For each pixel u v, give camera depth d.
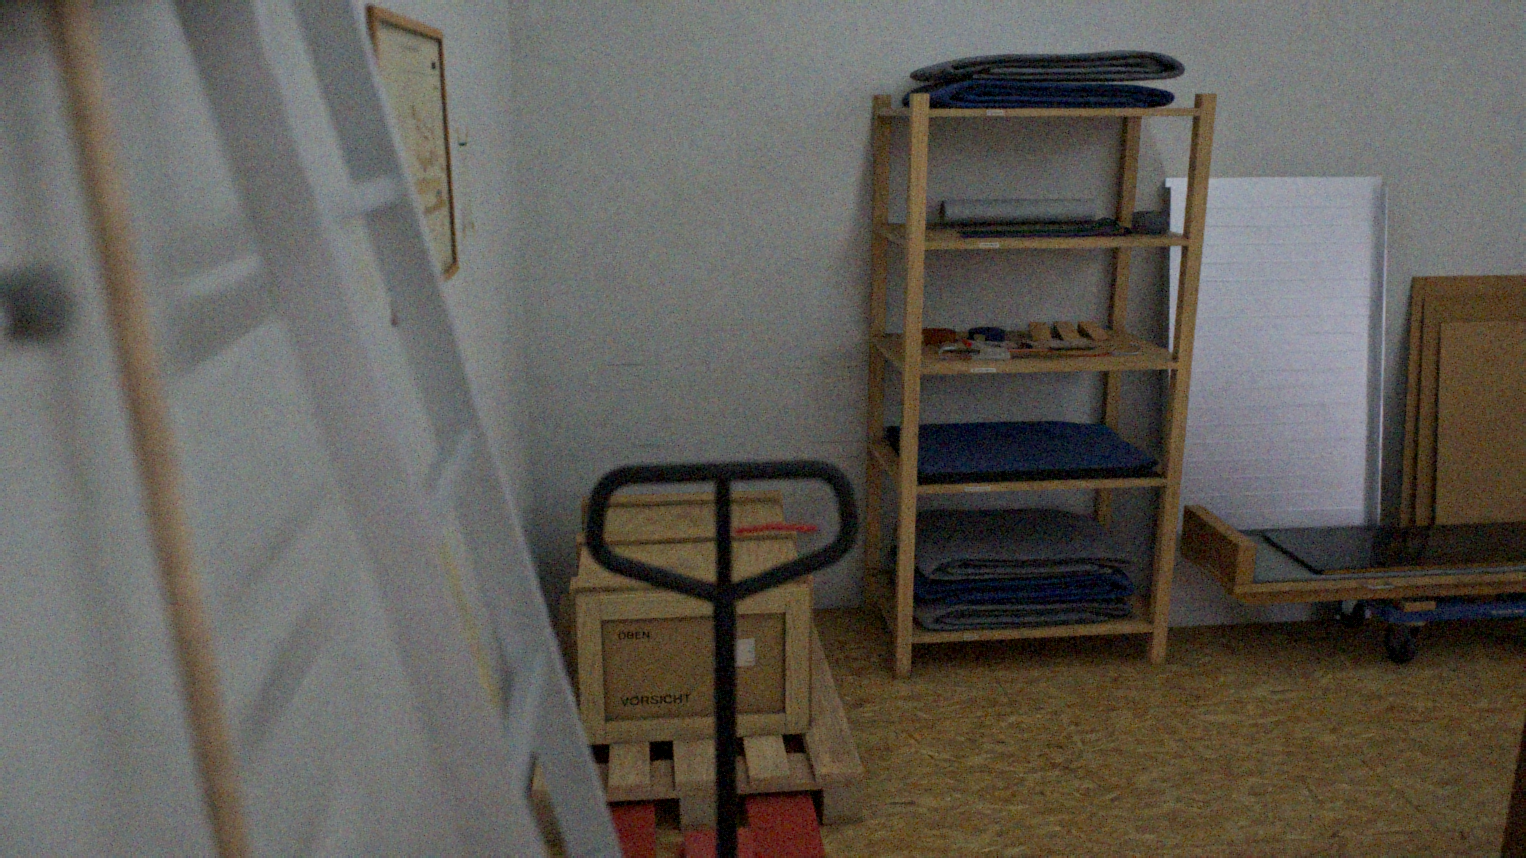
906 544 3.619
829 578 4.229
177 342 0.975
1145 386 4.164
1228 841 2.913
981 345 3.581
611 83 3.721
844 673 3.775
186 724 0.970
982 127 3.875
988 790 3.131
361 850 1.533
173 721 0.944
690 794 2.919
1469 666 3.817
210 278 1.053
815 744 3.075
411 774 1.862
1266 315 4.043
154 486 0.791
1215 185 3.989
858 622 4.147
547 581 4.123
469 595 2.514
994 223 3.864
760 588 1.753
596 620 2.986
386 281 1.293
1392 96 3.988
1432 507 4.248
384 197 1.206
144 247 0.915
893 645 3.970
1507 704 3.576
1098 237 3.499
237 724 1.089
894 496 4.174
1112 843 2.906
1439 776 3.194
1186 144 3.958
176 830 0.944
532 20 3.650
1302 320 4.061
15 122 0.730
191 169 1.016
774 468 1.709
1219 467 4.076
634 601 2.984
